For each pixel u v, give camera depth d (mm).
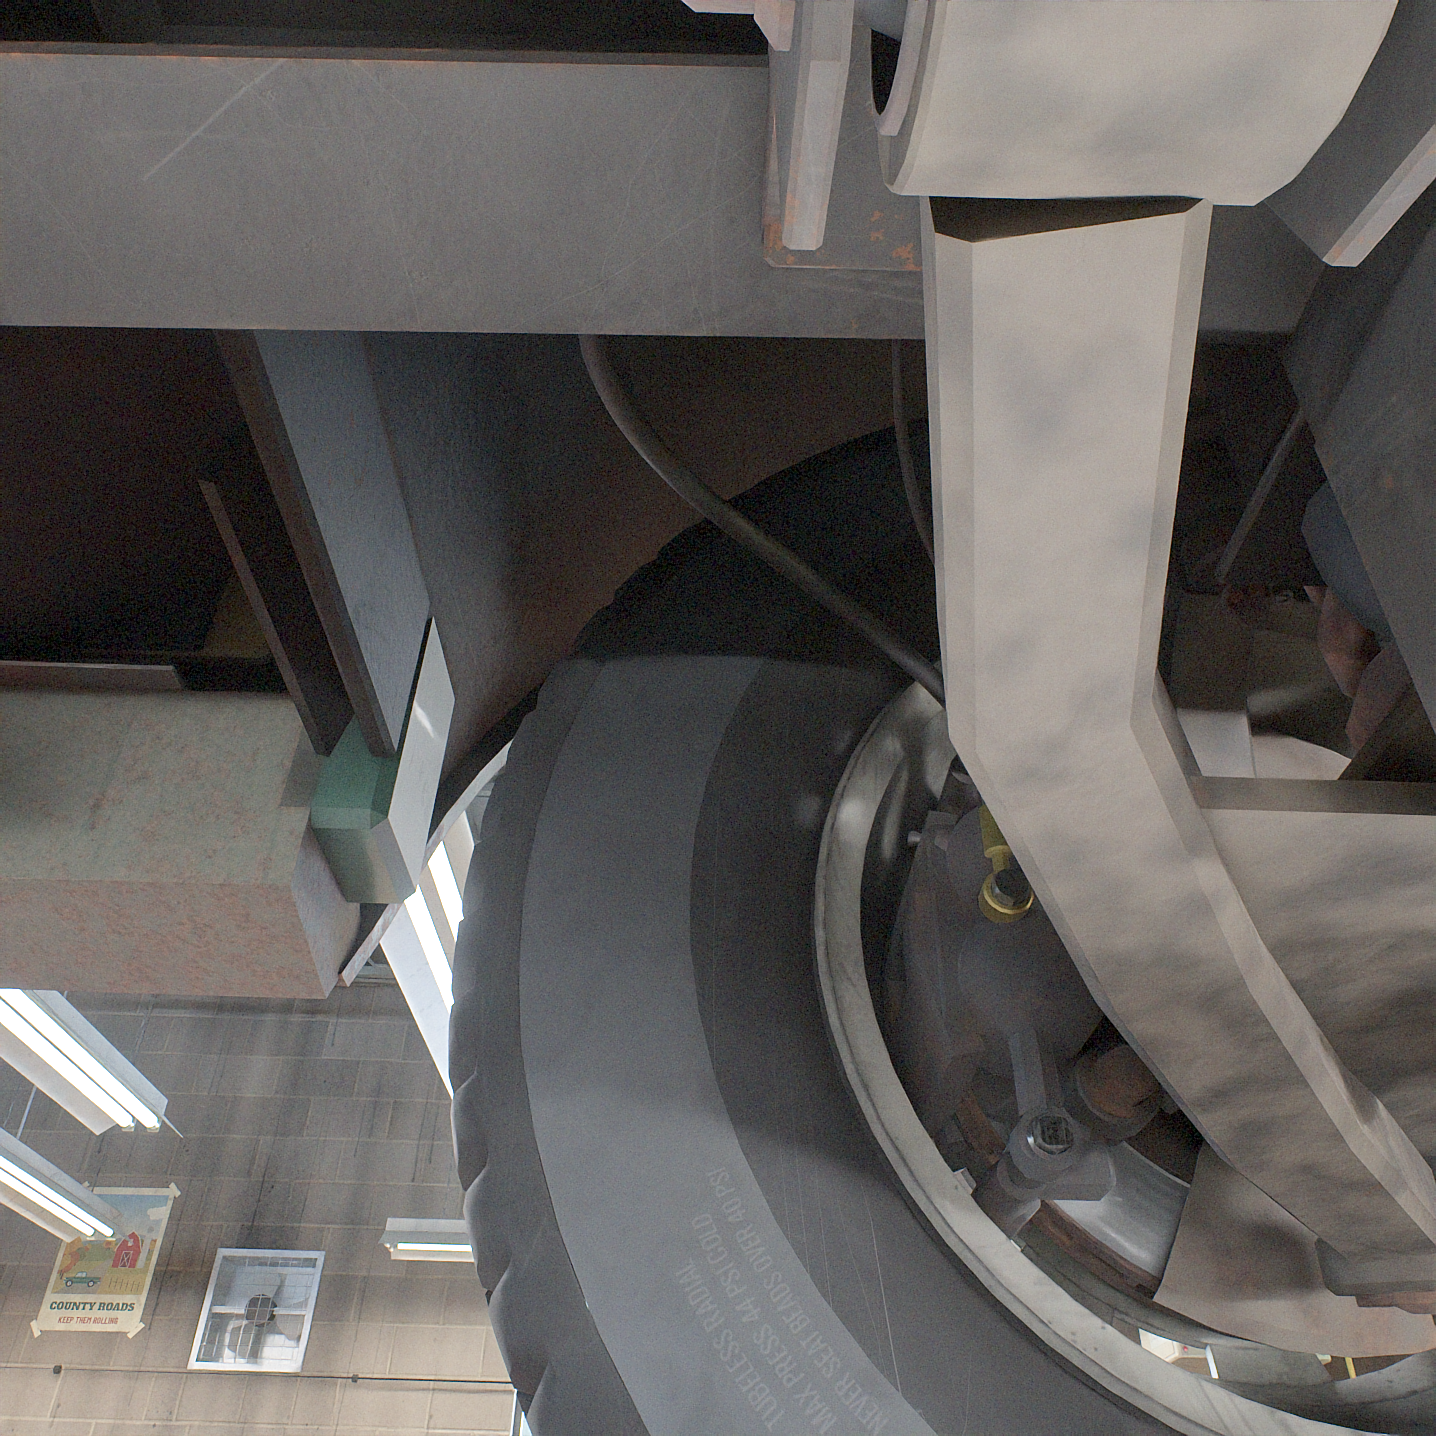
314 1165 5772
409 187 251
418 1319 5375
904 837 630
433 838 812
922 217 177
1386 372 222
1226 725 590
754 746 546
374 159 246
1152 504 176
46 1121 5875
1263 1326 462
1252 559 335
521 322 277
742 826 522
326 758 660
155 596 745
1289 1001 288
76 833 628
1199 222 148
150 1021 6194
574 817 516
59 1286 5427
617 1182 423
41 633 709
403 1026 6203
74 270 266
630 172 249
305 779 651
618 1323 399
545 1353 399
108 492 679
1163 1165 508
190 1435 5088
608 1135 433
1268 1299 467
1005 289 152
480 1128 445
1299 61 123
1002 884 484
